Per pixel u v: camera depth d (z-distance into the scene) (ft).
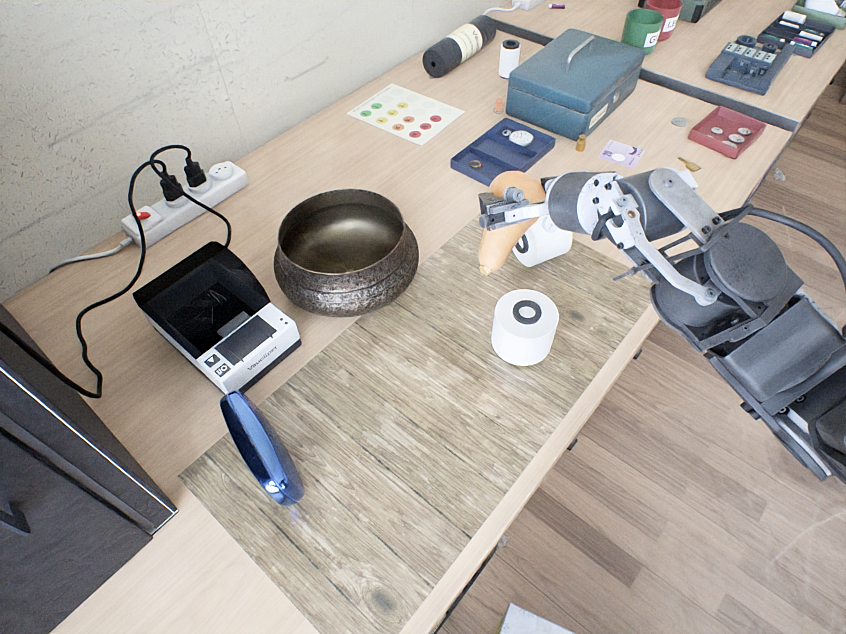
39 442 1.385
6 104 2.449
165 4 2.761
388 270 2.436
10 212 2.695
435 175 3.257
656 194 1.300
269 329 2.325
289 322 2.348
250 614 1.814
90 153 2.853
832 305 5.641
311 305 2.436
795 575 4.048
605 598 3.997
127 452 2.109
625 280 2.684
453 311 2.592
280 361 2.419
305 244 2.861
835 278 5.871
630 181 1.344
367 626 1.776
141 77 2.857
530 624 2.563
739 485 4.491
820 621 3.852
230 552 1.941
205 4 2.919
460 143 3.453
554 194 1.623
